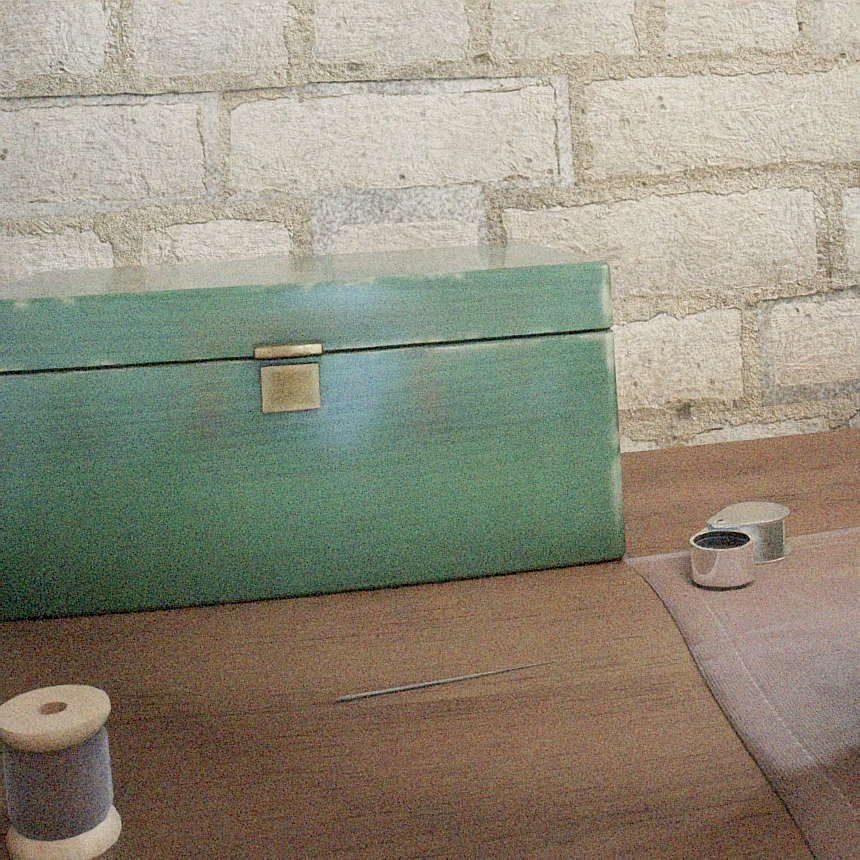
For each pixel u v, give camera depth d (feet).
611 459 1.610
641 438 2.379
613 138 2.419
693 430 2.395
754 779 0.982
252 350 1.526
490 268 1.618
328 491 1.530
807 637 1.286
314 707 1.176
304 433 1.531
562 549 1.586
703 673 1.211
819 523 1.713
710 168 2.448
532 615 1.417
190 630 1.404
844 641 1.266
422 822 0.941
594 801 0.963
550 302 1.612
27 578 1.443
